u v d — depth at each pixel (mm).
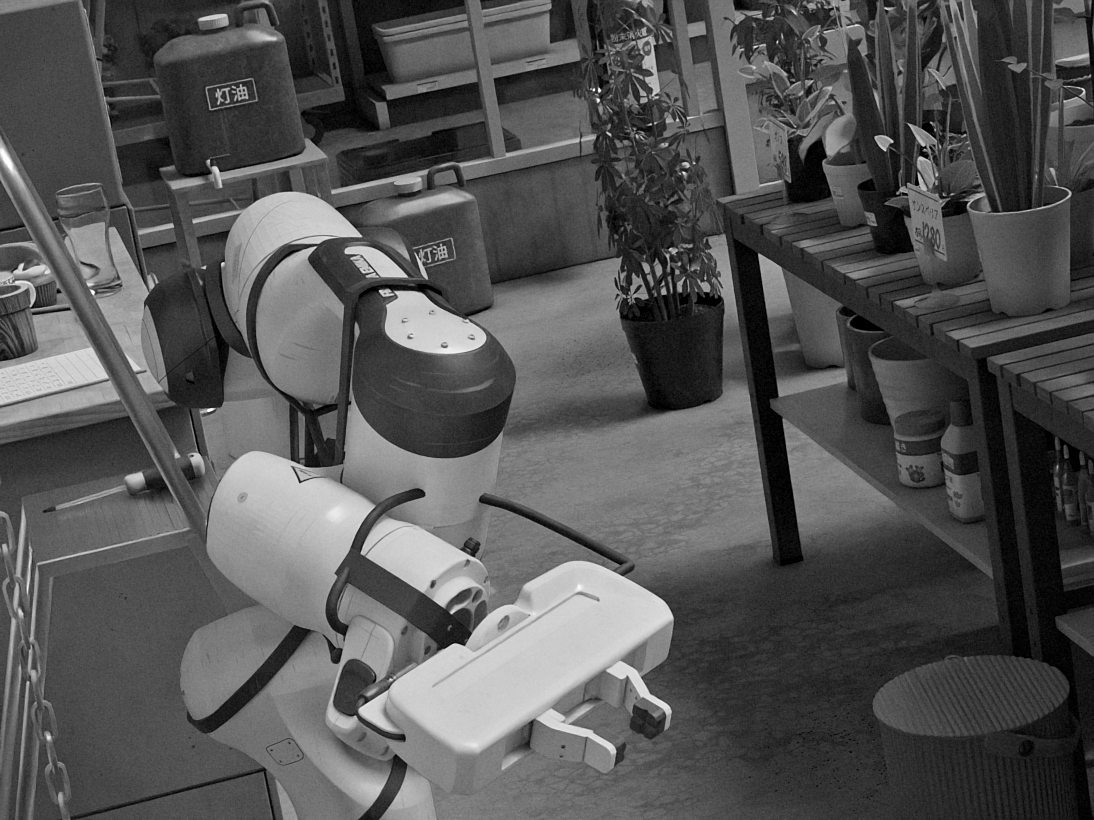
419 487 1726
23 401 3969
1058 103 4810
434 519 1739
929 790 3846
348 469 1756
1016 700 3871
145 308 2117
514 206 7769
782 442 5254
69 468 3933
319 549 1681
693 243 6351
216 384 2091
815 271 4681
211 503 1728
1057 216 4062
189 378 2091
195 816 4098
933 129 5002
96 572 3977
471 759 1559
